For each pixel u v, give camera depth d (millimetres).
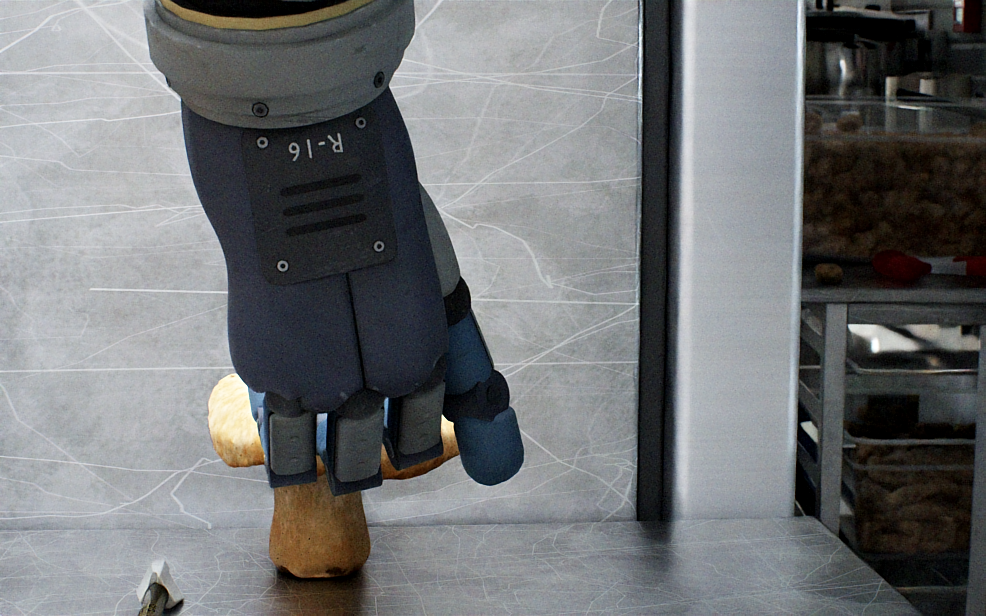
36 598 607
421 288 485
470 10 703
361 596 616
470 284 716
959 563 3183
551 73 709
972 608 2189
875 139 2385
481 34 705
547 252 718
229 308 482
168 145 698
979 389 2155
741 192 725
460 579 638
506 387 525
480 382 517
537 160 713
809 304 2256
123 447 711
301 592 620
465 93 707
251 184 465
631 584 632
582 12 708
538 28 707
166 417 711
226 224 473
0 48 687
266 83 440
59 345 703
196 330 708
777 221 728
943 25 5356
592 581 636
